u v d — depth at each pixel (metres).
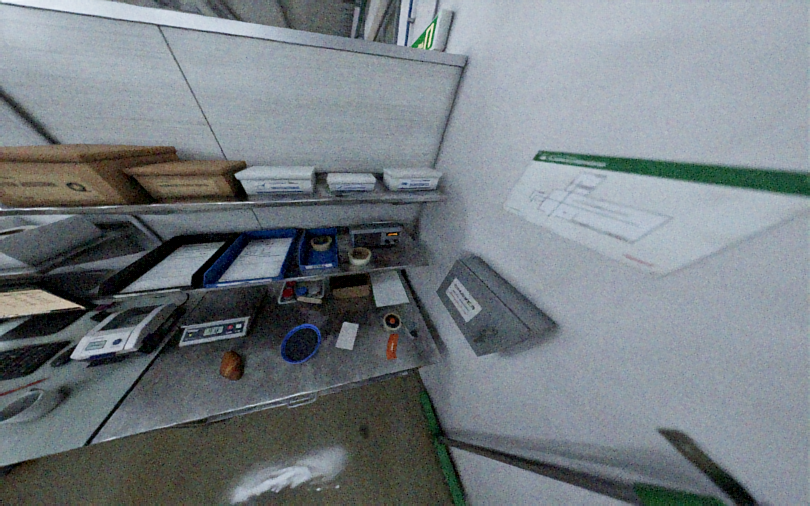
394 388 1.213
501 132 0.482
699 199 0.222
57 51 0.423
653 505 0.243
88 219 0.699
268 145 0.642
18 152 0.338
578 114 0.328
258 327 0.879
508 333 0.413
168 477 0.871
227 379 0.692
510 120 0.455
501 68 0.467
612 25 0.280
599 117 0.302
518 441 0.507
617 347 0.303
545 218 0.392
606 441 0.326
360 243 0.814
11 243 0.490
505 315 0.417
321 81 0.550
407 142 0.729
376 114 0.639
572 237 0.349
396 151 0.746
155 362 0.732
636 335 0.282
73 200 0.412
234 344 0.805
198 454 0.936
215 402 0.632
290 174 0.509
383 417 1.086
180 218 0.768
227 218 0.811
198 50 0.463
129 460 0.911
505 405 0.541
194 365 0.728
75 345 0.757
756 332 0.198
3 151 0.341
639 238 0.270
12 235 0.492
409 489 0.868
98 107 0.498
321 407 1.115
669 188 0.242
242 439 0.987
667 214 0.245
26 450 0.524
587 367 0.344
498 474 0.591
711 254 0.219
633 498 0.262
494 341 0.455
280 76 0.525
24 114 0.481
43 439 0.544
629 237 0.279
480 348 0.507
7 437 0.544
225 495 0.835
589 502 0.358
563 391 0.387
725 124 0.205
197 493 0.836
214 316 0.848
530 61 0.399
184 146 0.597
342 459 0.940
